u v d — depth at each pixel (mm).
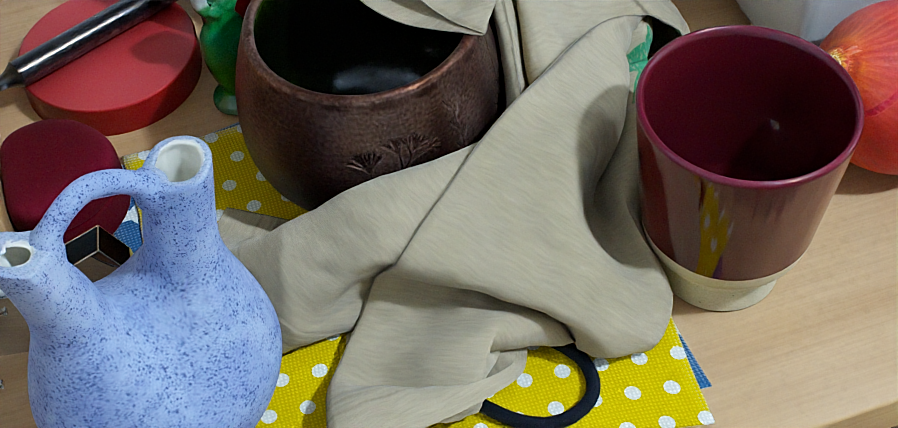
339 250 511
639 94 492
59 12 648
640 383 523
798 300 547
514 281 502
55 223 412
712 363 530
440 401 490
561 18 571
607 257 514
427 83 513
